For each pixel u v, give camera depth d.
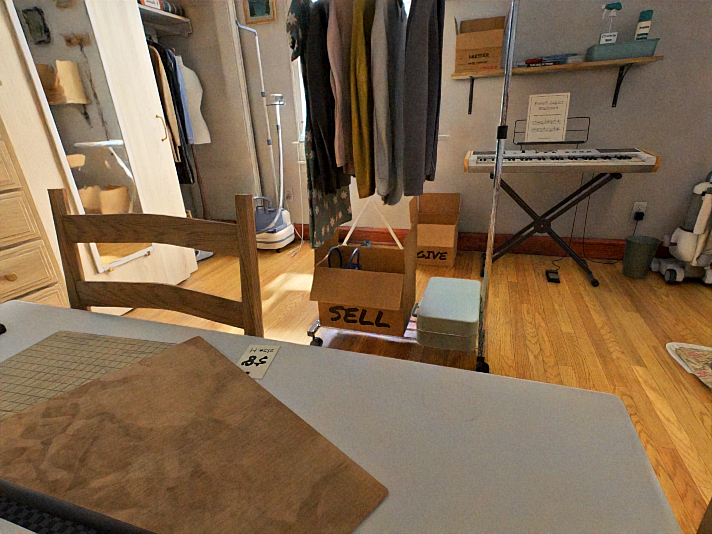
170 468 0.347
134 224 0.647
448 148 2.790
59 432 0.393
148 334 0.569
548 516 0.294
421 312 1.590
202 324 2.097
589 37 2.310
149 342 0.545
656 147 2.410
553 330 1.893
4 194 1.257
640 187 2.515
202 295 0.630
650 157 2.005
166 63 2.651
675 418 1.349
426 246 2.709
